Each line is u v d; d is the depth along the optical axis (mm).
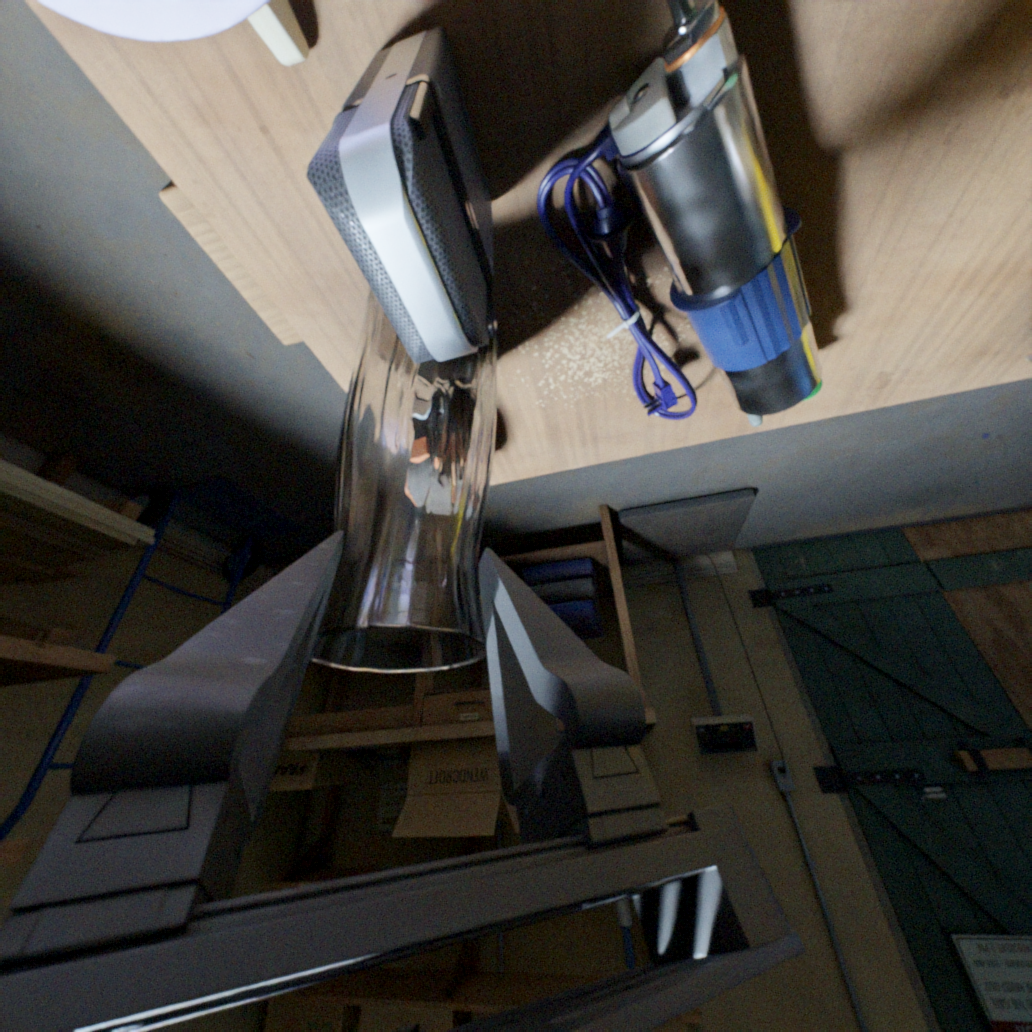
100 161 708
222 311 947
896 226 213
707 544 2044
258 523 1736
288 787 1540
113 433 1256
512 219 201
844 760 1685
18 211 762
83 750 56
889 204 204
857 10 149
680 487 1692
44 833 1190
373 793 2079
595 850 79
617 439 346
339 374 274
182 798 61
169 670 69
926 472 1698
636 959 1551
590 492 1686
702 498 1730
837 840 1583
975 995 1326
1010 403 1365
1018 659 1734
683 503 1740
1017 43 159
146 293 903
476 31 148
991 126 180
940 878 1472
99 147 692
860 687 1815
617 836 79
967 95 171
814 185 196
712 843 85
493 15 145
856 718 1763
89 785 57
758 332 200
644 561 2183
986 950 1351
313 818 2088
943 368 298
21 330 959
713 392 306
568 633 117
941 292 247
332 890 62
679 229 166
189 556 1728
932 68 163
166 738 60
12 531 917
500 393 295
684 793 1772
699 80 138
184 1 106
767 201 161
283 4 136
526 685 127
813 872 1541
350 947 56
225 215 193
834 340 272
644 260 221
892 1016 1342
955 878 1450
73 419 1199
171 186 199
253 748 94
